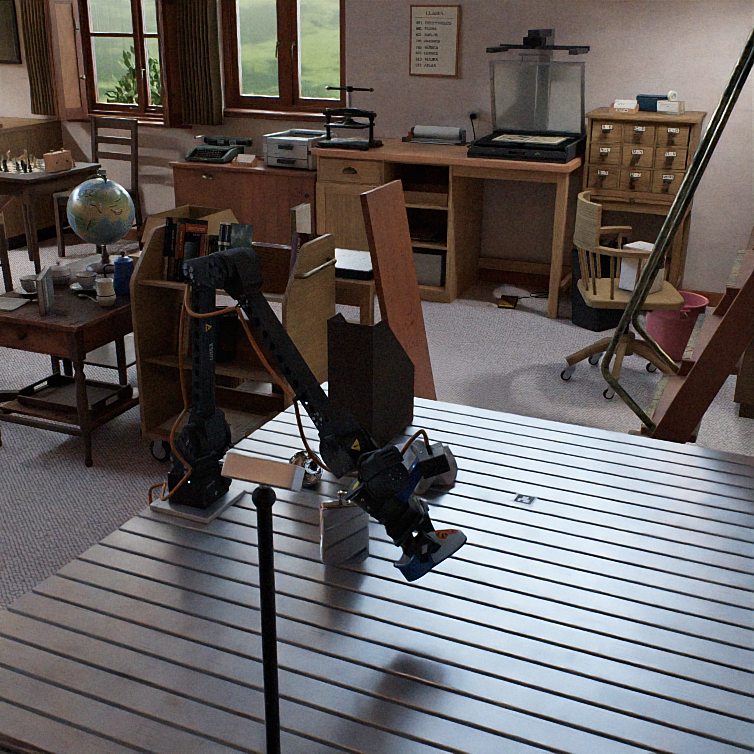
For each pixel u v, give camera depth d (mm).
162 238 3748
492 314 5827
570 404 4514
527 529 1972
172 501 2040
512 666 1561
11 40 7421
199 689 1502
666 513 2039
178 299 3908
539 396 4603
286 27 6646
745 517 2026
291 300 3421
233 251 1759
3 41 7452
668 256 6035
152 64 8979
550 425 2464
